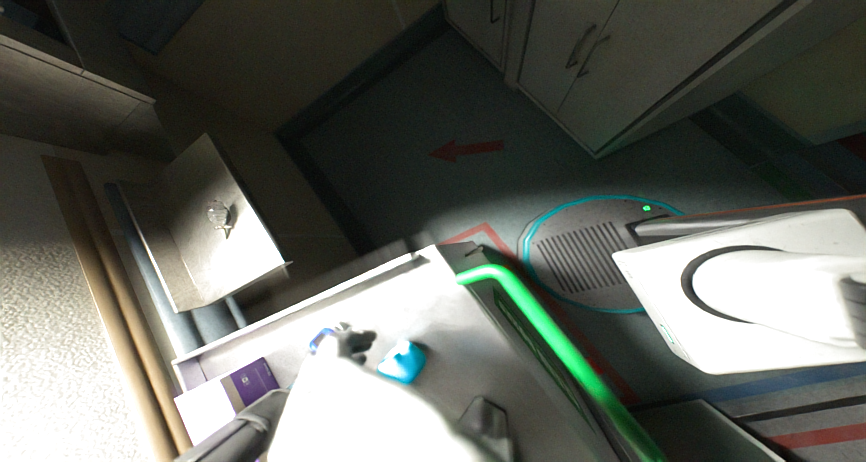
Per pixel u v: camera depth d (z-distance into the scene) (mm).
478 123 1217
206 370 411
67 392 337
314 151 1538
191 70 1016
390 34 1231
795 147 813
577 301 841
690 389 941
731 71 521
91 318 400
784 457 857
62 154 527
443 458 83
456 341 278
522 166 1148
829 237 314
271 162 1238
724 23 417
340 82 1372
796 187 860
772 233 331
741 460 701
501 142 1179
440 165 1275
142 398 382
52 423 313
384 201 1375
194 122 962
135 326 431
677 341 378
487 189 1197
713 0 408
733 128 914
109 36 547
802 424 845
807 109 731
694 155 950
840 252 311
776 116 799
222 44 976
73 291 405
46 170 483
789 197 865
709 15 425
